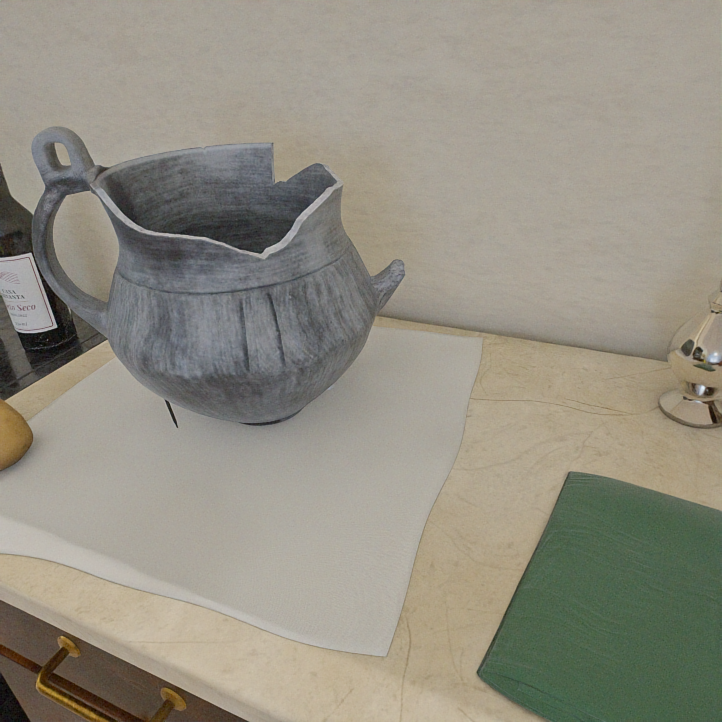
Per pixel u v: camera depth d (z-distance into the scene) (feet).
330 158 2.295
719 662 1.109
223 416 1.644
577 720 1.036
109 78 2.551
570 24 1.758
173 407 1.972
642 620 1.195
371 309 1.693
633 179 1.887
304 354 1.490
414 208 2.249
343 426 1.836
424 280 2.381
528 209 2.071
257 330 1.437
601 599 1.240
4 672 2.014
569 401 1.895
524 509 1.499
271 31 2.150
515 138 1.976
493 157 2.036
